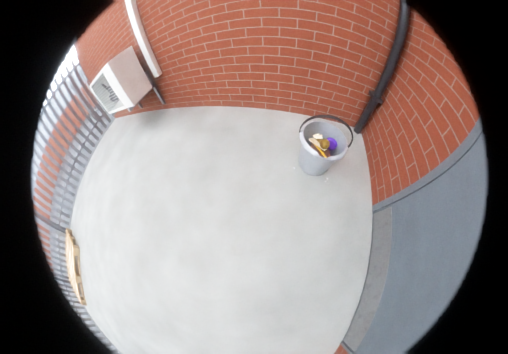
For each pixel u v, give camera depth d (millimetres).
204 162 1000
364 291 511
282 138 1053
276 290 615
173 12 362
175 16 405
